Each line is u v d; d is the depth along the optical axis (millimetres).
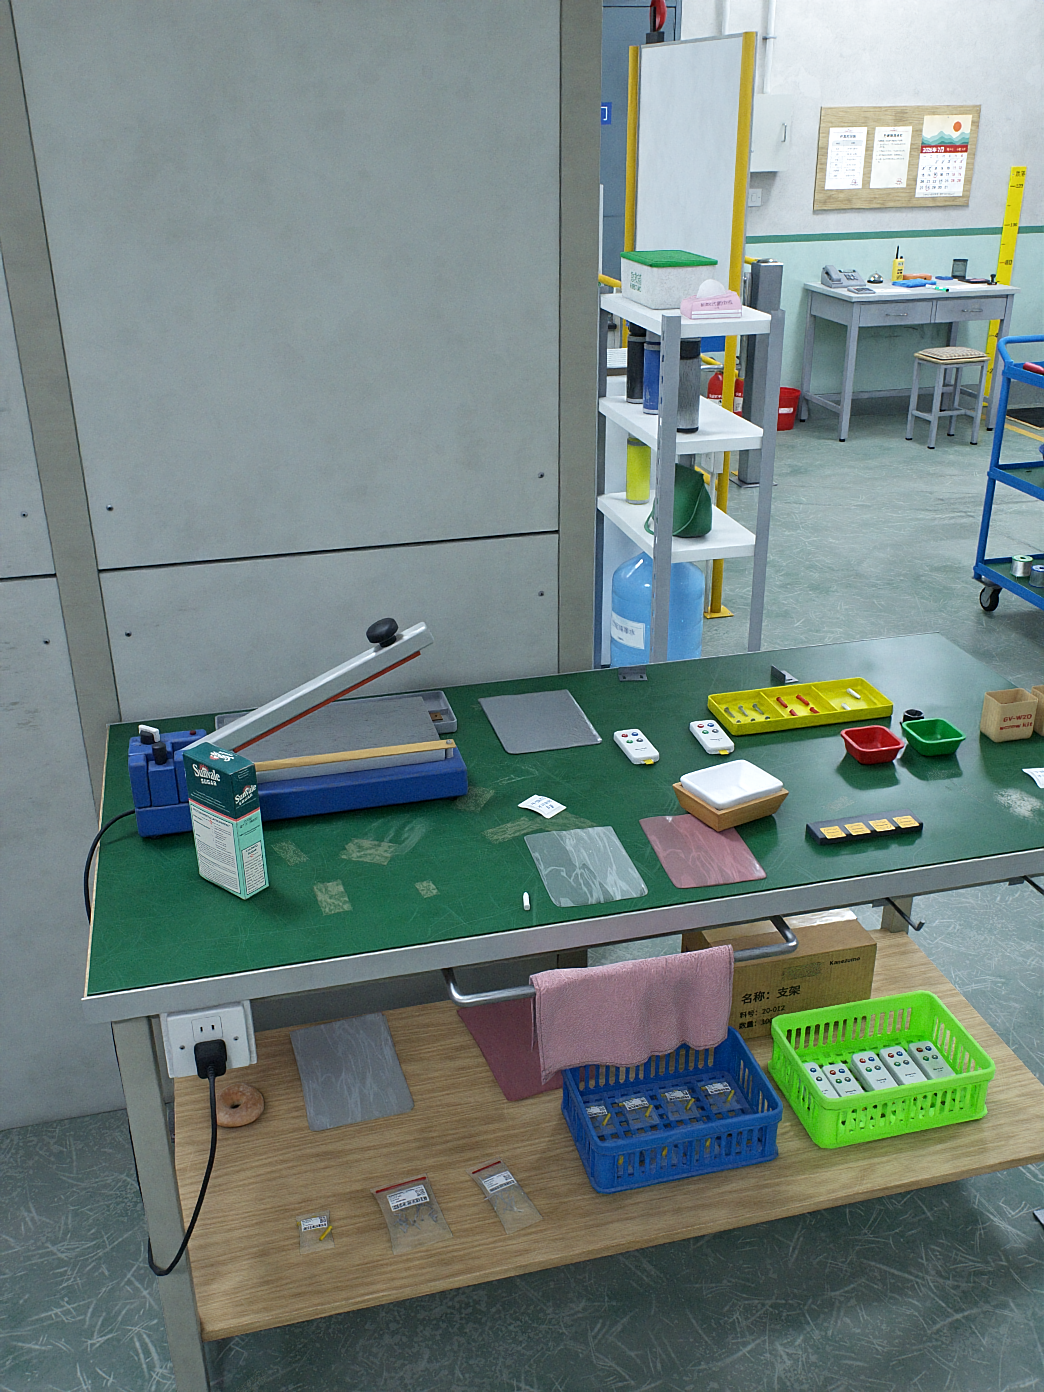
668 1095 2074
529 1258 1811
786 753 1902
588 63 1810
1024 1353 1869
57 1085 2286
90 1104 2320
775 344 3097
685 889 1578
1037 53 6784
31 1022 2221
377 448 1962
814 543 5277
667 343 3030
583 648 2184
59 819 2082
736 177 3962
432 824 1726
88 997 1399
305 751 1773
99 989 1411
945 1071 2099
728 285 4111
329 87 1745
